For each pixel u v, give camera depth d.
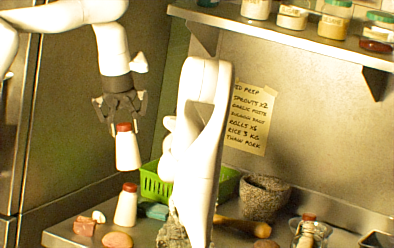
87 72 2.820
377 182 2.992
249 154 3.159
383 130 2.956
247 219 2.999
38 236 2.817
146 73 3.135
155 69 3.182
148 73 3.147
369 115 2.967
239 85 3.133
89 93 2.861
